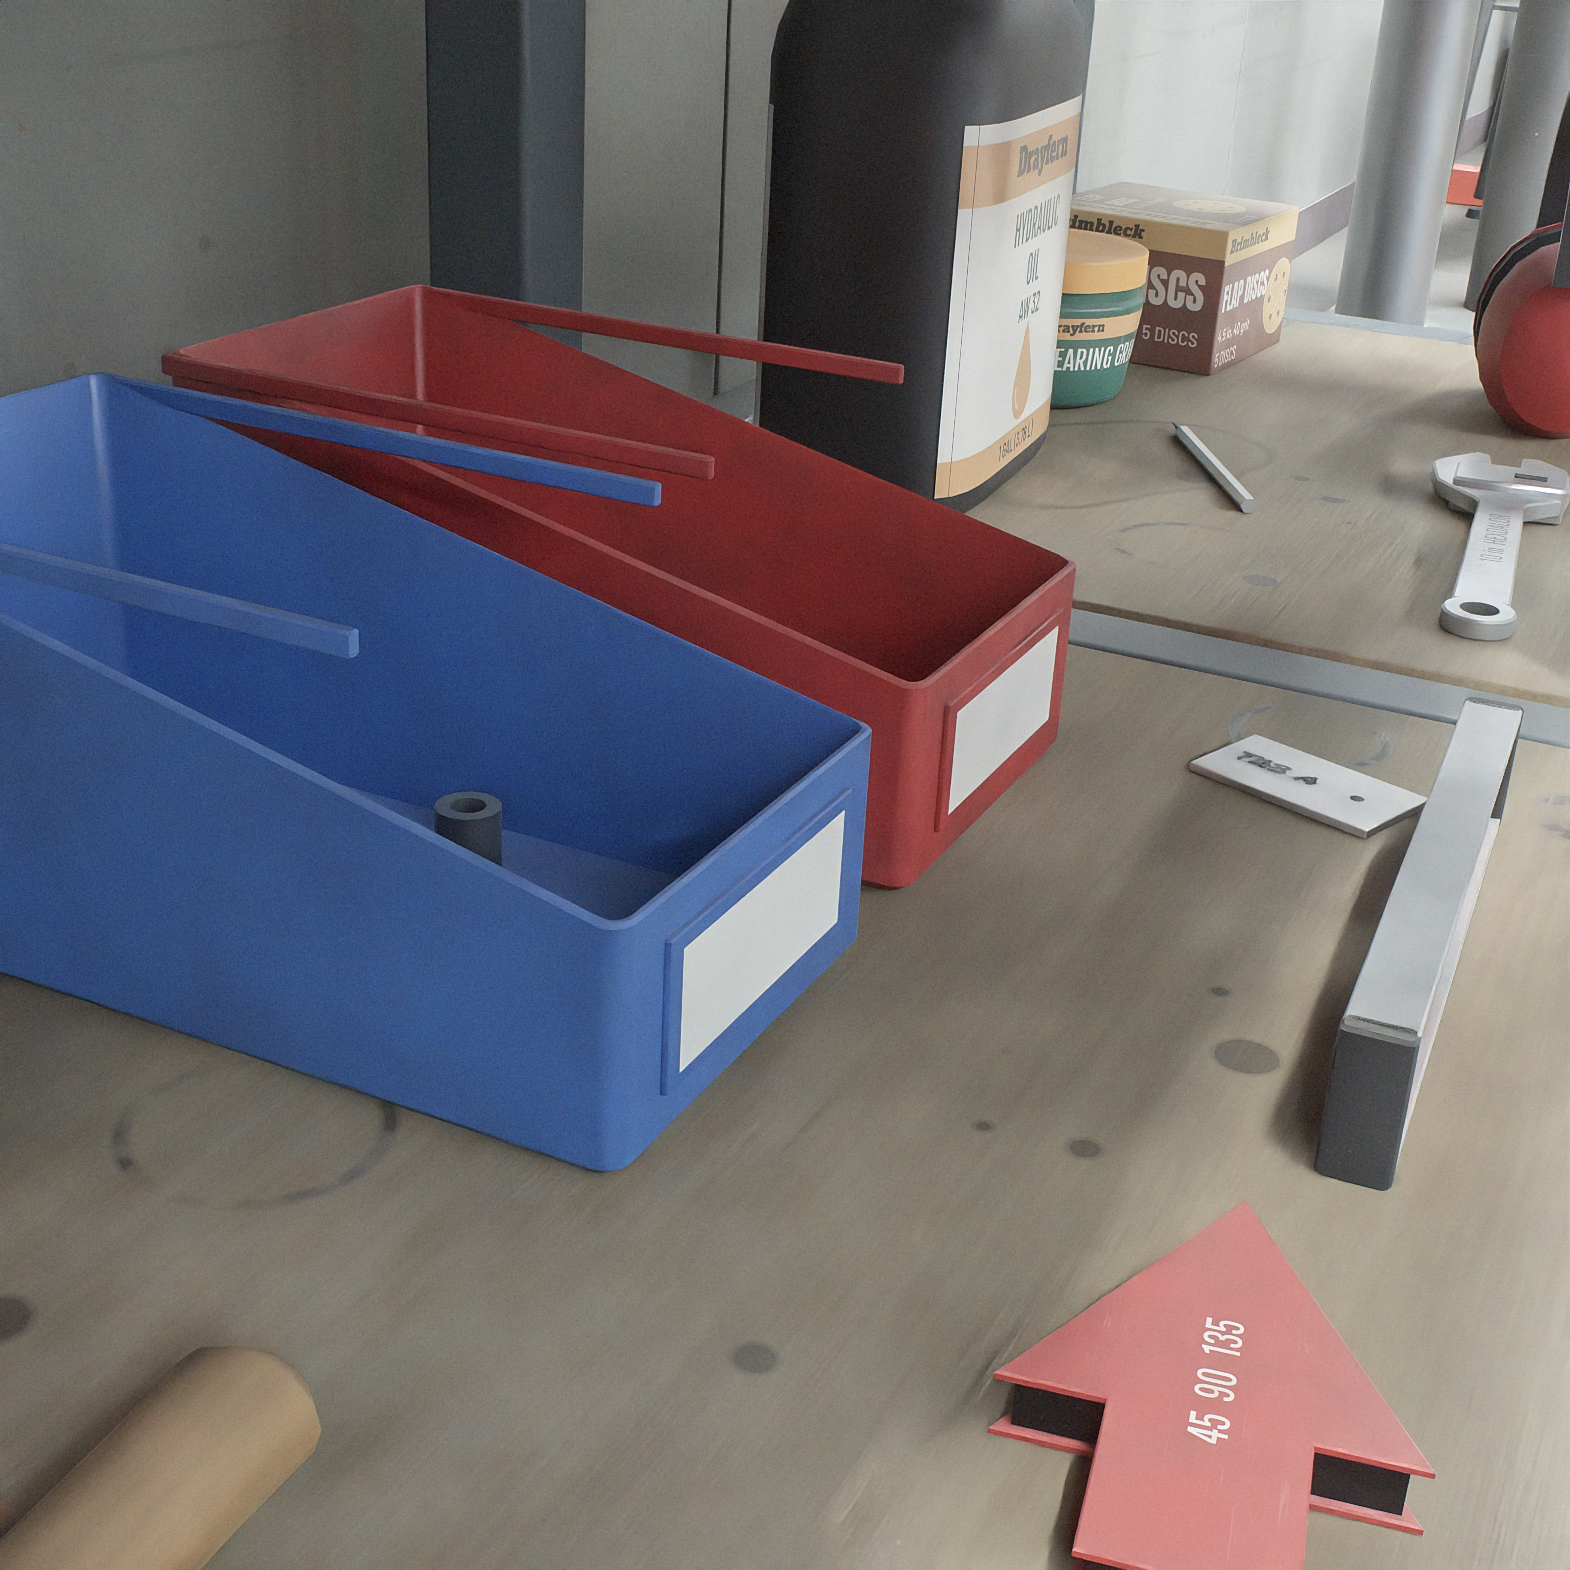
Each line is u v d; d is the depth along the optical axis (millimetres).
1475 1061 581
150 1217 488
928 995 597
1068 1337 441
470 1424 432
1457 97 1704
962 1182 517
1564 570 976
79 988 564
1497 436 1189
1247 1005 602
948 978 606
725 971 530
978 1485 424
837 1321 467
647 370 1271
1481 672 852
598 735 634
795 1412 440
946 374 957
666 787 630
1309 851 694
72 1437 423
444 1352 451
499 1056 507
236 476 659
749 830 530
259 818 514
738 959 535
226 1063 547
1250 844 697
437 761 664
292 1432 403
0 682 537
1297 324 1430
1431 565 973
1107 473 1082
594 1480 420
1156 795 728
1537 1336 476
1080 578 931
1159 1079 564
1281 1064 574
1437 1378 461
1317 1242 503
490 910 493
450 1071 516
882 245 940
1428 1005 522
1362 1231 507
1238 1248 472
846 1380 450
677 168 1250
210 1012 546
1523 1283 493
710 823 627
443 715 657
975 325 958
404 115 1007
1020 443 1055
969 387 969
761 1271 481
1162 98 2064
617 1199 503
